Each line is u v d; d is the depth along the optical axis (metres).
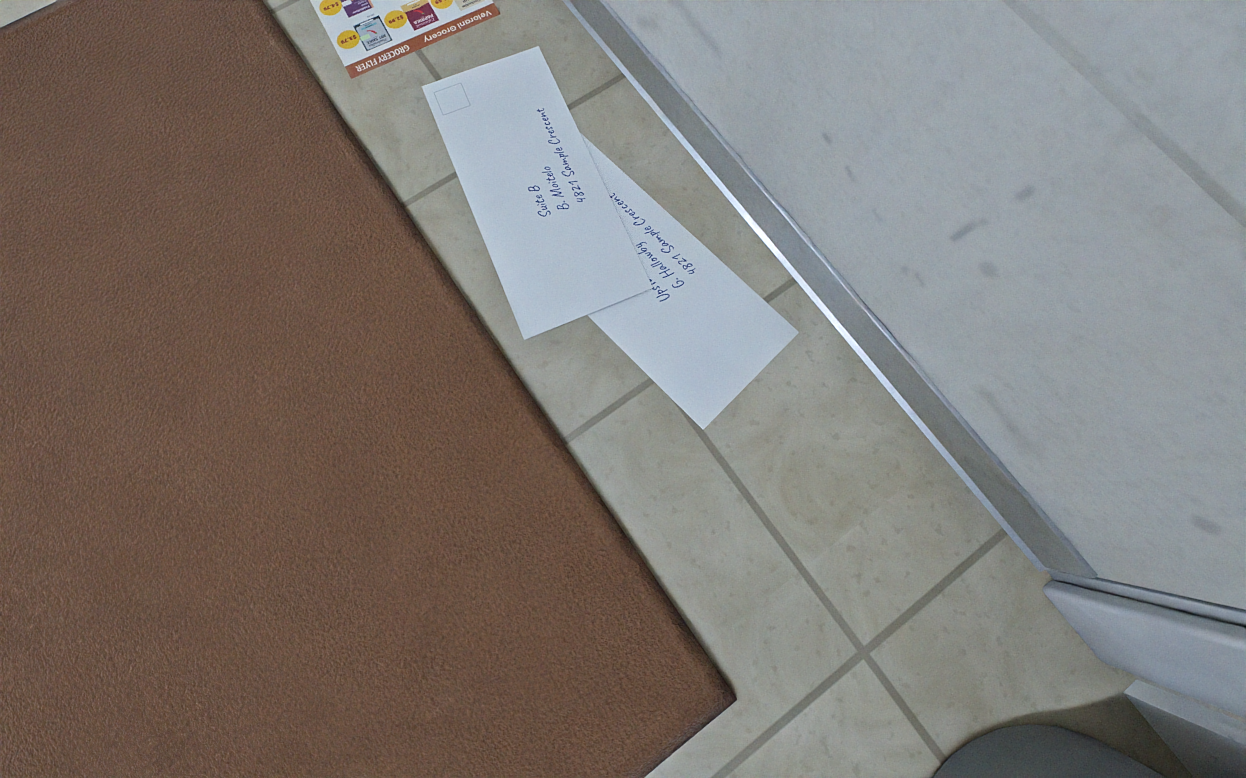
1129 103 0.142
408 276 0.339
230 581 0.295
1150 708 0.281
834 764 0.284
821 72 0.230
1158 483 0.207
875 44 0.199
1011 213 0.193
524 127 0.372
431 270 0.340
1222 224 0.142
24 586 0.293
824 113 0.243
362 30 0.390
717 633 0.298
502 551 0.301
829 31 0.213
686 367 0.334
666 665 0.288
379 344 0.328
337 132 0.363
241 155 0.358
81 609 0.291
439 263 0.341
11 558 0.296
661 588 0.297
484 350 0.328
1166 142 0.140
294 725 0.279
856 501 0.316
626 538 0.303
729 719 0.288
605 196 0.359
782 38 0.237
